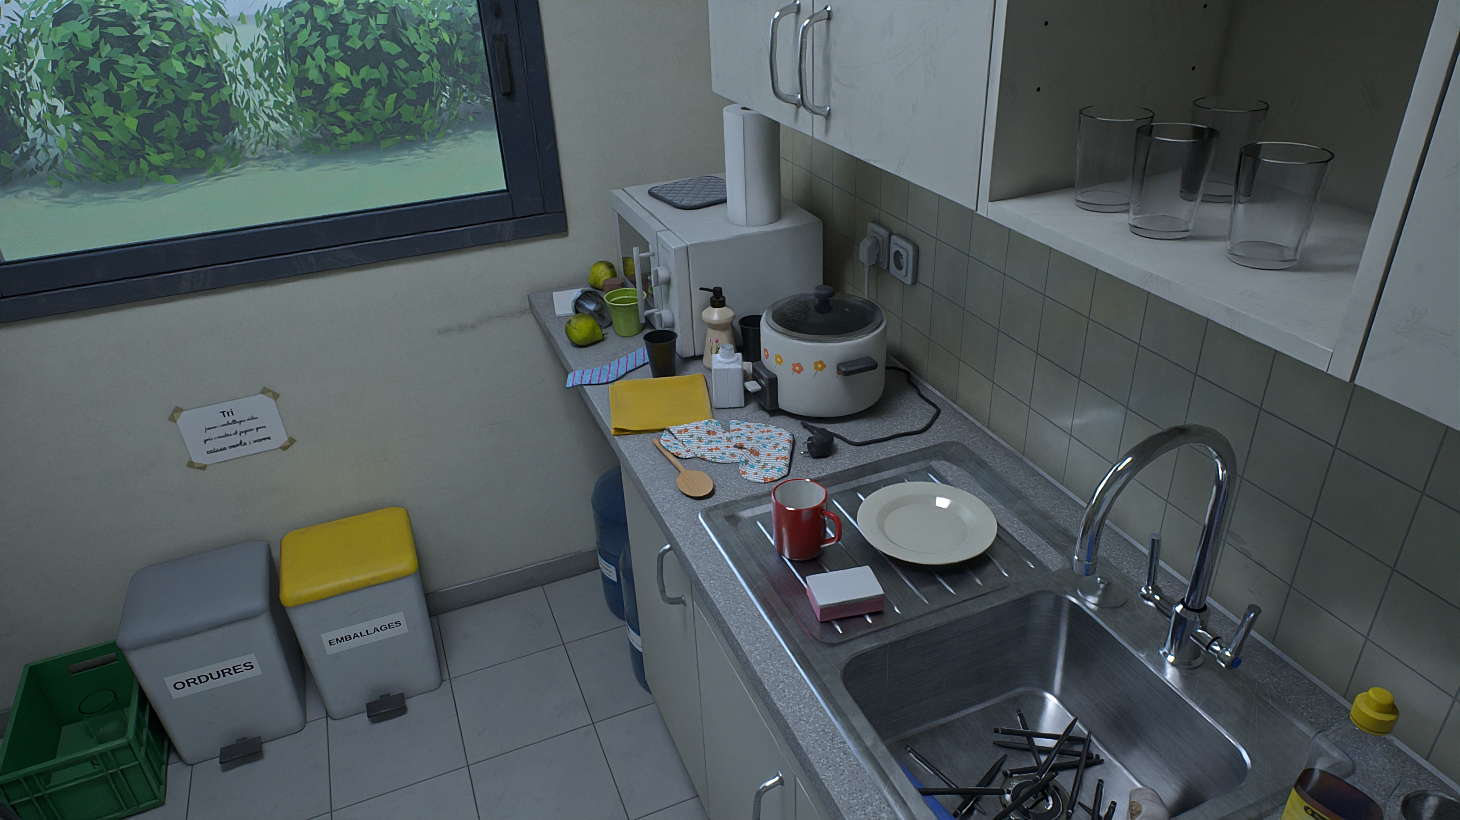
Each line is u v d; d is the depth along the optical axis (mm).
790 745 1135
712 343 1903
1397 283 627
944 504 1489
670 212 2034
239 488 2300
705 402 1794
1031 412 1559
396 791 2156
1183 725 1144
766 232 1909
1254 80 1024
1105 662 1256
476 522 2601
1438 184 590
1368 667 1079
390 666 2332
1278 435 1123
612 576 2545
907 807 1014
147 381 2111
